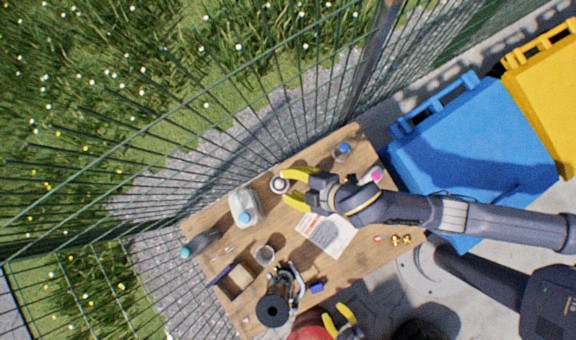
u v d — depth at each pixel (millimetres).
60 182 618
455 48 1668
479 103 1142
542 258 1891
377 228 1283
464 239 1118
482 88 1156
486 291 1226
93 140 2269
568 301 738
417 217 745
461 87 2042
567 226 741
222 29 2247
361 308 2001
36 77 2302
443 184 1135
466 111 1146
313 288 1244
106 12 2224
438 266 1802
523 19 2027
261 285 1315
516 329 1872
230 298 1271
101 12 2294
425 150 1152
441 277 1831
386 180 1295
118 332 2148
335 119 2121
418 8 2117
